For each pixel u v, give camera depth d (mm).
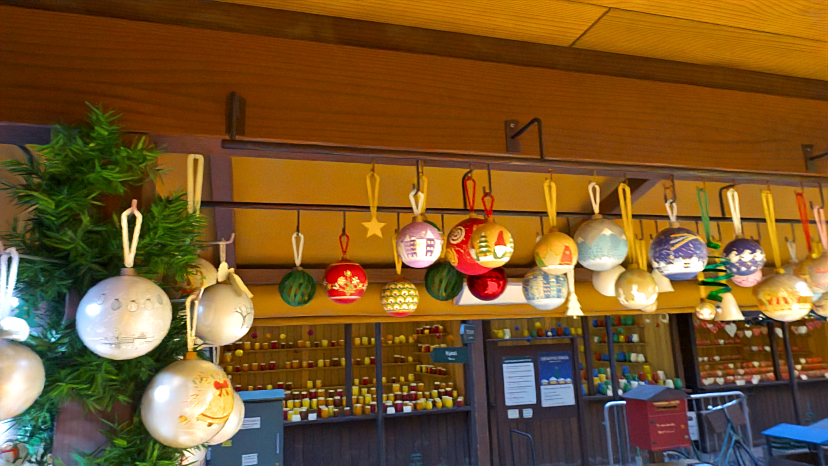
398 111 818
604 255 881
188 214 817
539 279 1047
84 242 619
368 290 1640
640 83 965
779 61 1053
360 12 840
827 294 1270
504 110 872
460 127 843
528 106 887
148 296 562
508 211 1076
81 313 545
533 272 1064
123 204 684
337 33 847
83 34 710
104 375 607
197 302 662
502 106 873
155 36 736
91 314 538
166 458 647
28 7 725
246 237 1417
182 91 732
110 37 719
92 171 643
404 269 1623
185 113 727
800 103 1072
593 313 1949
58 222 624
